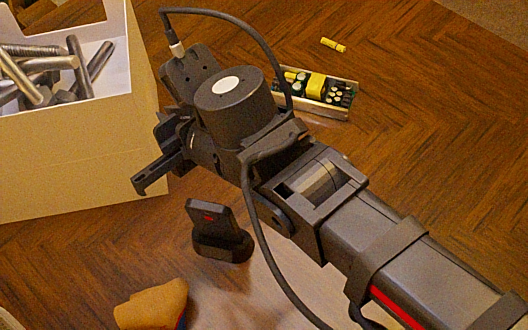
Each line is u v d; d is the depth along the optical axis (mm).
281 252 895
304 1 1224
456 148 978
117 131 861
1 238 946
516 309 417
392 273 459
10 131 828
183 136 663
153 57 1166
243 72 591
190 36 1192
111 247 923
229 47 1165
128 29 907
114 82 971
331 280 859
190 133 662
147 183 650
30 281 896
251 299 852
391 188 945
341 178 534
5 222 962
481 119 1008
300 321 825
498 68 1072
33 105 891
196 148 651
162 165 658
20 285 892
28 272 905
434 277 450
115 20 1012
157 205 964
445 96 1045
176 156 666
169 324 810
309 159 547
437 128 1006
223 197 963
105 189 943
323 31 1169
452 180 942
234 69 601
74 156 882
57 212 964
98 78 980
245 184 538
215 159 626
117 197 961
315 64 1119
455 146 980
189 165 684
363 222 496
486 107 1022
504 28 2149
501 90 1041
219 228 854
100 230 943
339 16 1189
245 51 1155
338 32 1163
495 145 973
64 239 938
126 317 808
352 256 480
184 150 669
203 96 580
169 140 679
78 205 960
